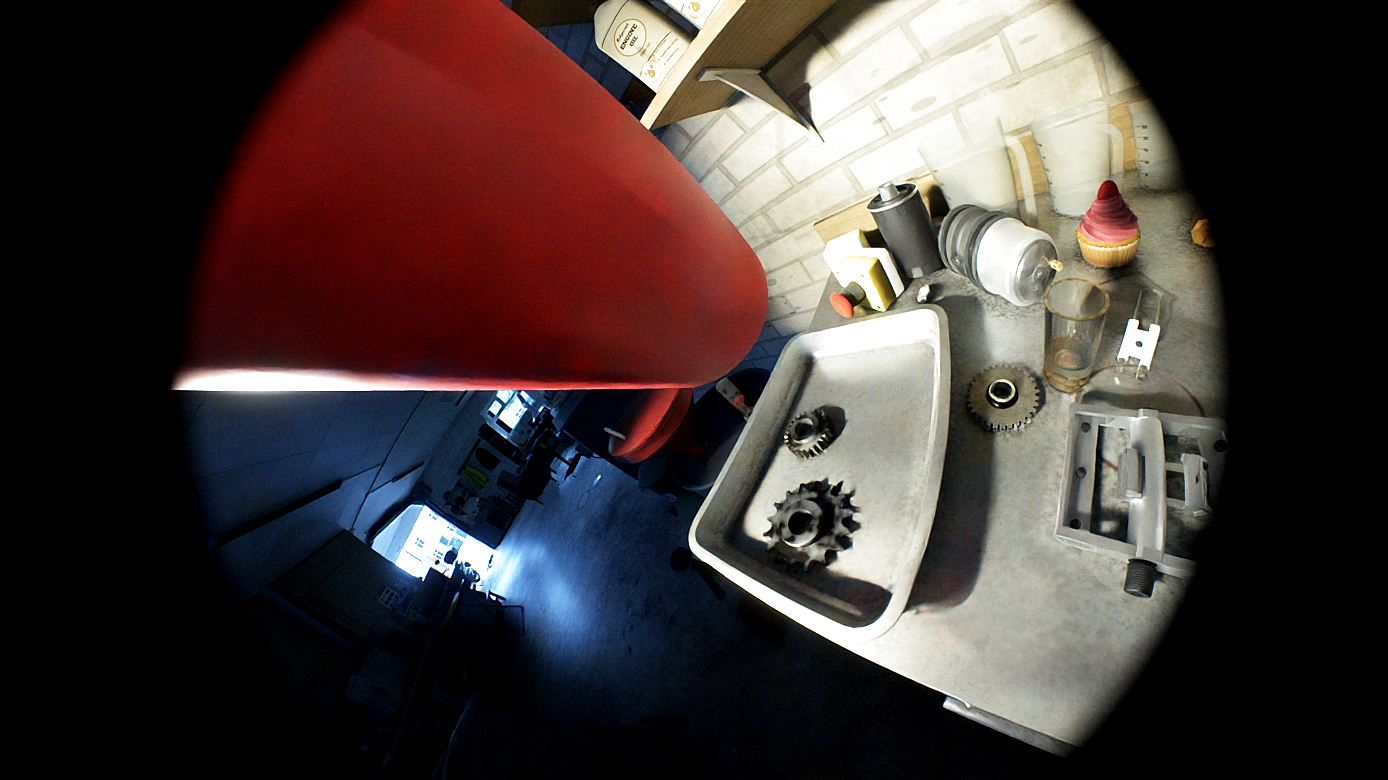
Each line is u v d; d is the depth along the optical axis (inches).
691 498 49.23
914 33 5.16
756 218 22.92
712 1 5.25
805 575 7.38
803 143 14.88
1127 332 2.39
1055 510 3.03
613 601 57.60
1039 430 4.34
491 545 193.68
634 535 72.92
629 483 96.72
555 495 154.35
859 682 18.11
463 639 65.88
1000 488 4.61
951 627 3.43
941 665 2.93
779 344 36.68
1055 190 5.86
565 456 199.43
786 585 7.36
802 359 15.00
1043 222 6.27
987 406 5.95
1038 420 4.48
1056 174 5.29
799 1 5.03
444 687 35.85
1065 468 2.97
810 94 11.41
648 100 15.54
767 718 20.01
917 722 10.50
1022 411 4.86
